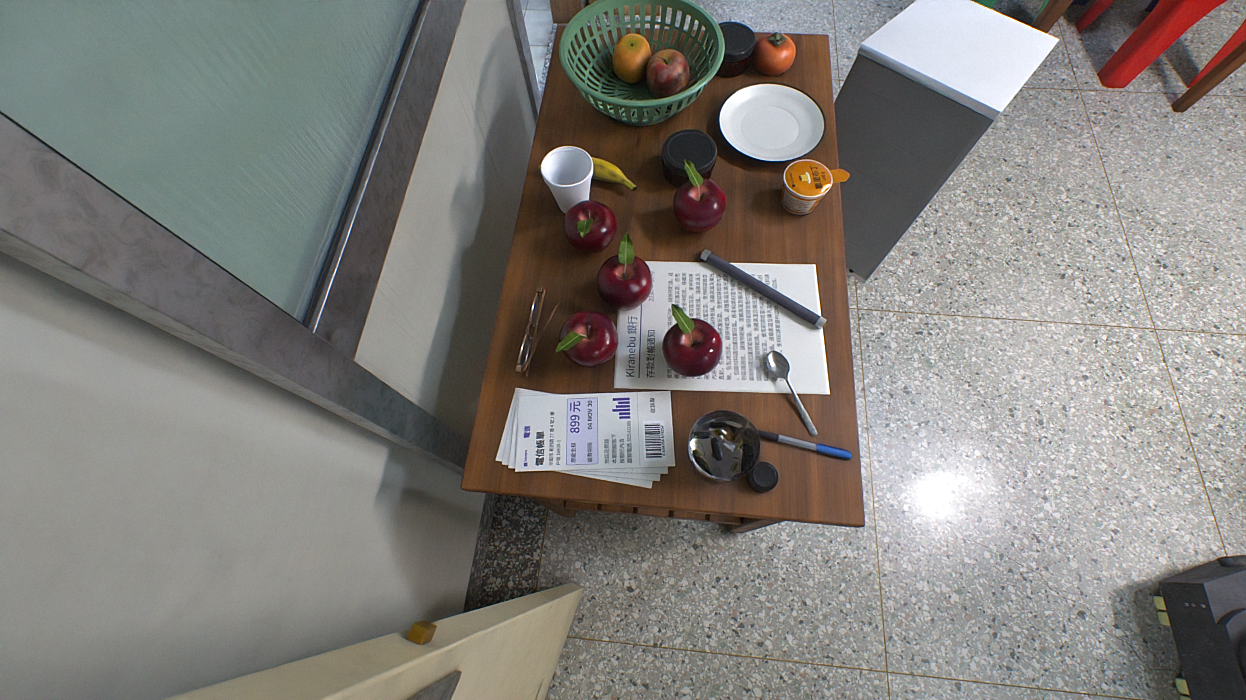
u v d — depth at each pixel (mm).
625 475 682
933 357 1494
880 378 1475
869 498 1352
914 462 1384
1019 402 1436
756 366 735
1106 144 1764
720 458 614
